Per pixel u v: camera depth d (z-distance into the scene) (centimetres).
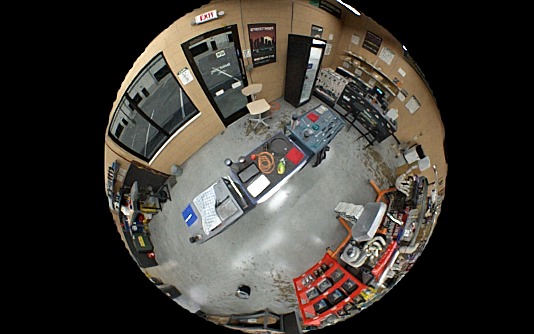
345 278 60.4
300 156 109.6
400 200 87.7
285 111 256.4
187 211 88.4
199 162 203.3
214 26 45.5
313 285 81.4
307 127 129.5
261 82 198.0
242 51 112.7
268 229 157.0
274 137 120.9
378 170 193.3
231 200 94.5
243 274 119.5
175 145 157.5
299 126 129.9
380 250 51.8
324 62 244.1
